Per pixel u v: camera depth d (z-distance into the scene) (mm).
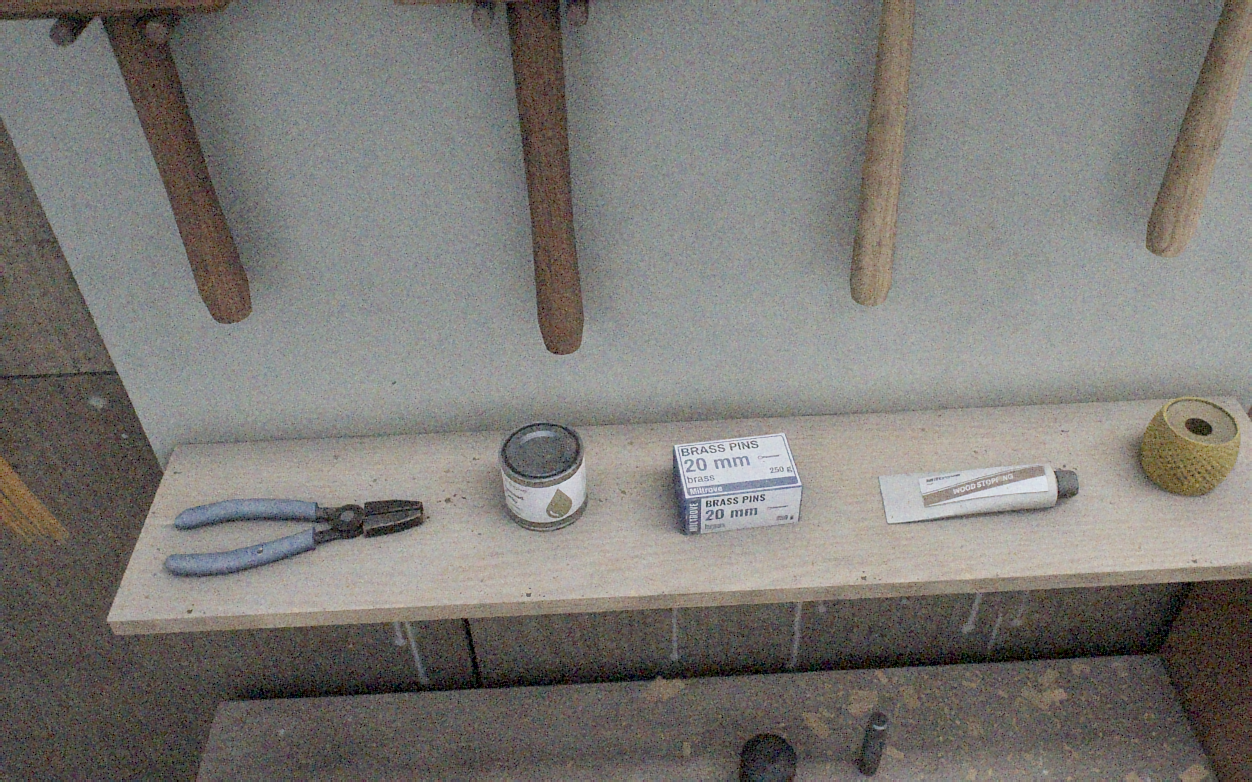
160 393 820
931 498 784
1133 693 1085
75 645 1060
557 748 1052
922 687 1095
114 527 948
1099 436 842
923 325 811
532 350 809
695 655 1122
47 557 971
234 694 1129
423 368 816
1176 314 816
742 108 685
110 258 737
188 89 659
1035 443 838
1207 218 759
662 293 780
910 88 681
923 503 784
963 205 742
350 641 1076
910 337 819
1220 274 793
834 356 828
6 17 556
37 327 799
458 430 861
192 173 639
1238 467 814
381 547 772
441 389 831
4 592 1001
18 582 992
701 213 736
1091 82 685
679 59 661
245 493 814
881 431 851
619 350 813
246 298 708
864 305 729
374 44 645
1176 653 1078
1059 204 745
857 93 682
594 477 819
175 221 720
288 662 1095
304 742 1061
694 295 782
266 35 639
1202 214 756
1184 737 1048
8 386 836
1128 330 824
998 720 1065
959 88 683
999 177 728
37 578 989
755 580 743
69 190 701
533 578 748
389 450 845
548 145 634
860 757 1017
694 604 747
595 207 729
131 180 698
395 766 1040
